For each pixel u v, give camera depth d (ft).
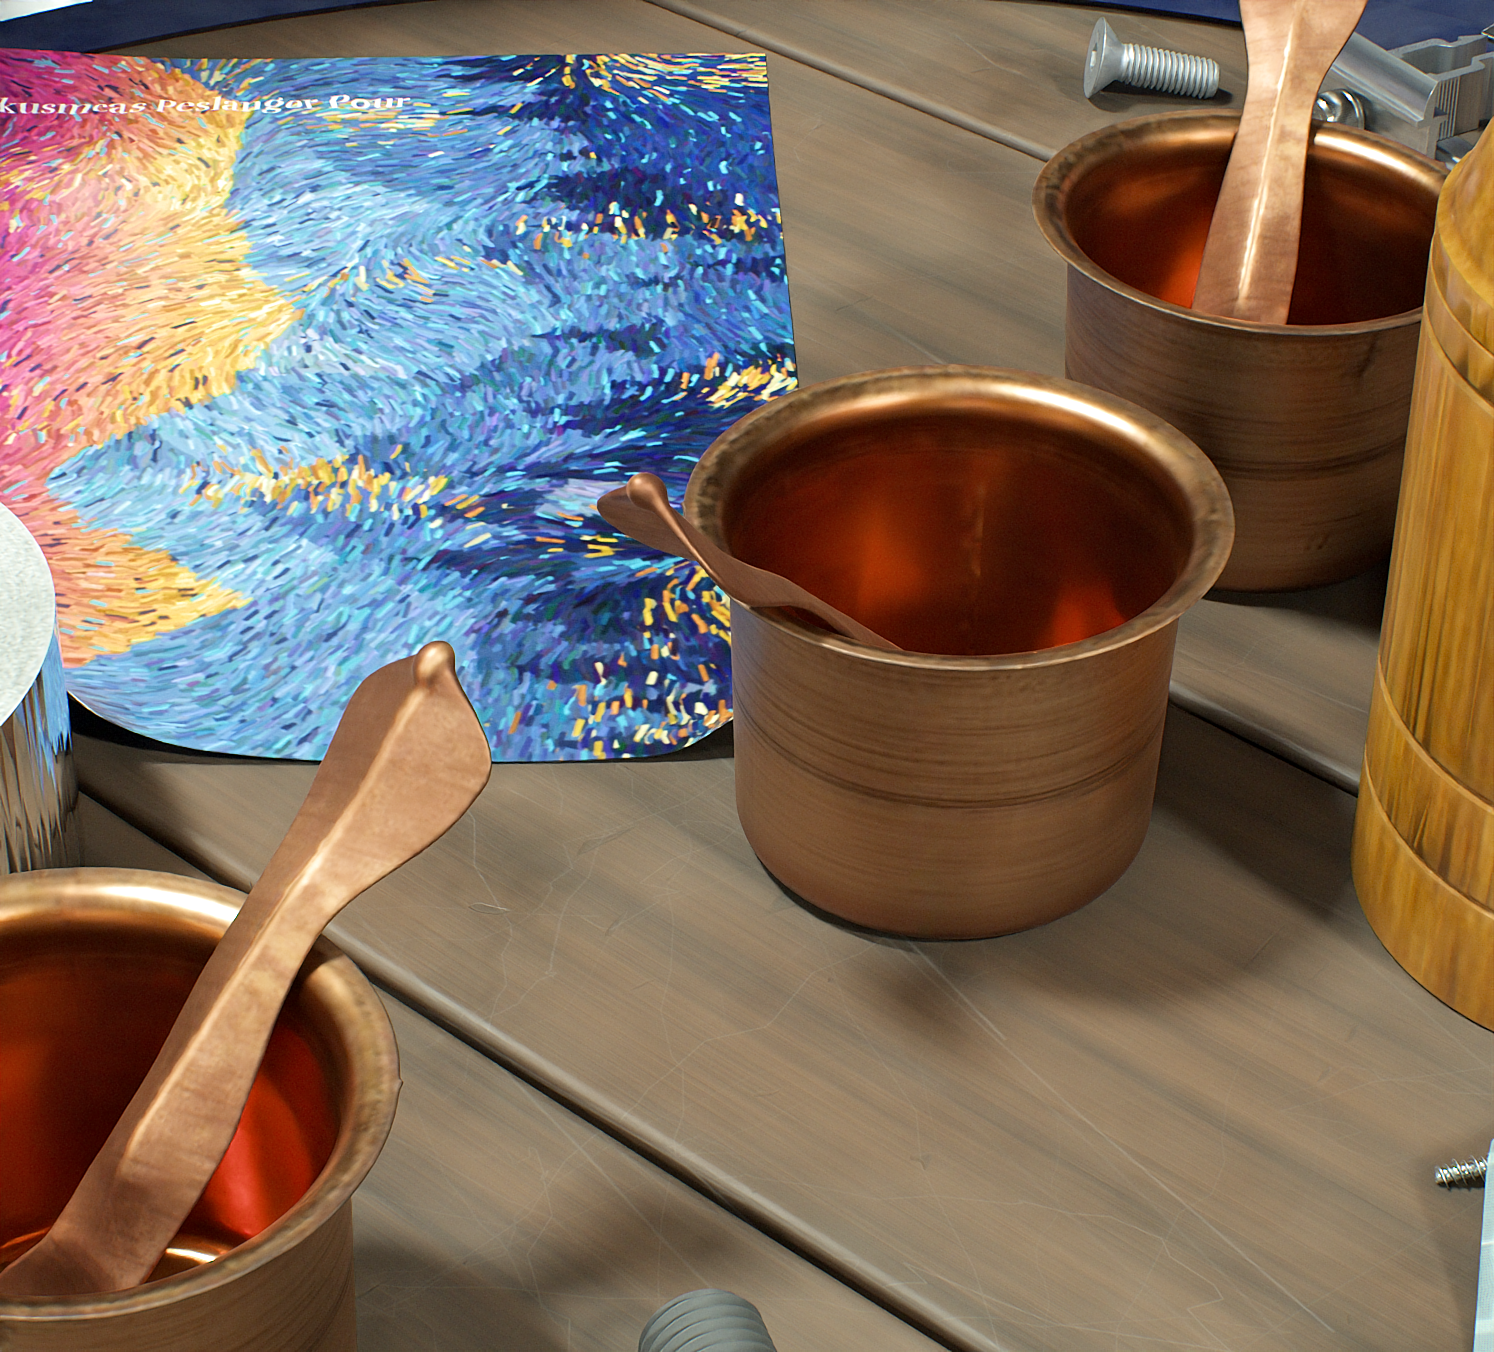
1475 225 1.719
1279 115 2.265
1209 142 2.276
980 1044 1.869
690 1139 1.808
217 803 2.027
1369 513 2.178
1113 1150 1.803
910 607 2.077
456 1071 1.847
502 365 2.417
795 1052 1.863
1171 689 2.132
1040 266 2.541
